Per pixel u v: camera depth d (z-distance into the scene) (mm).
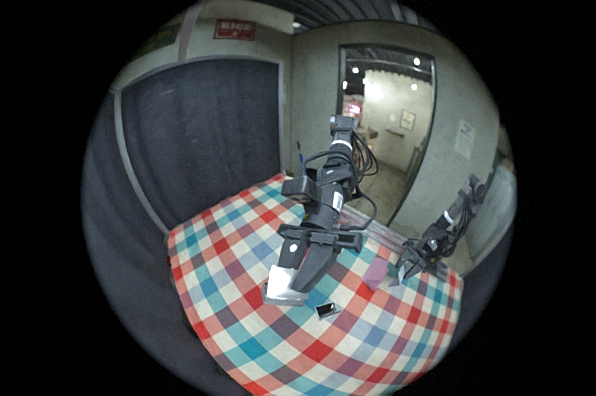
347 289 340
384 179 2517
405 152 2781
